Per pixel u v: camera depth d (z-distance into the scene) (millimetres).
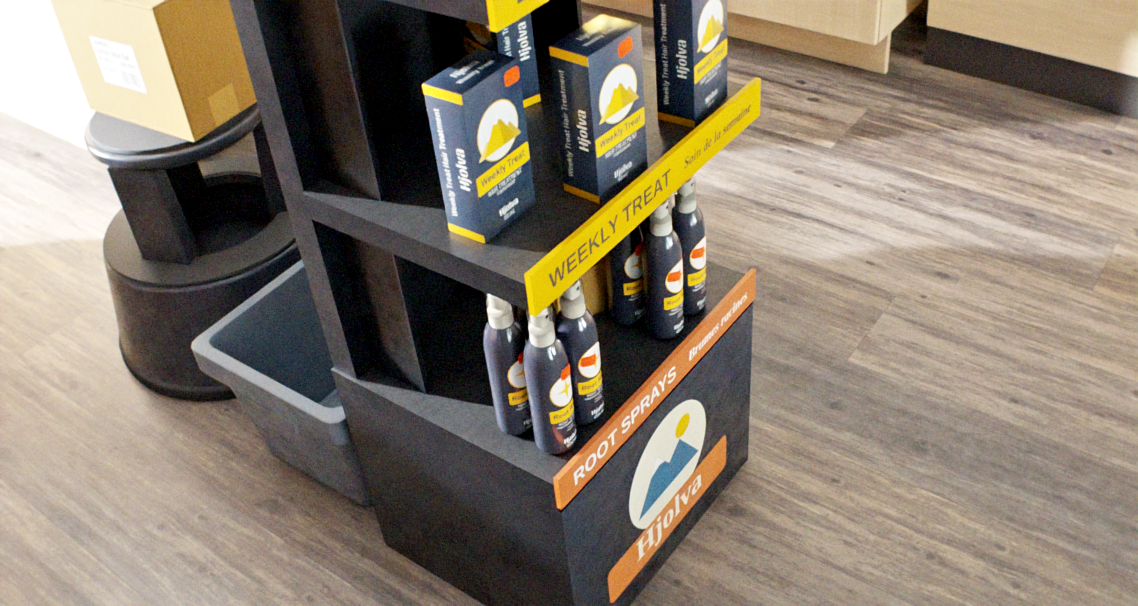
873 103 2285
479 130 930
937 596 1341
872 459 1527
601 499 1198
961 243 1891
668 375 1227
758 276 1866
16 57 2203
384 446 1302
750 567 1404
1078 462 1485
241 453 1638
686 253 1229
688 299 1271
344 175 1076
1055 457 1496
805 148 2167
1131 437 1510
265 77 1015
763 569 1399
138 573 1471
